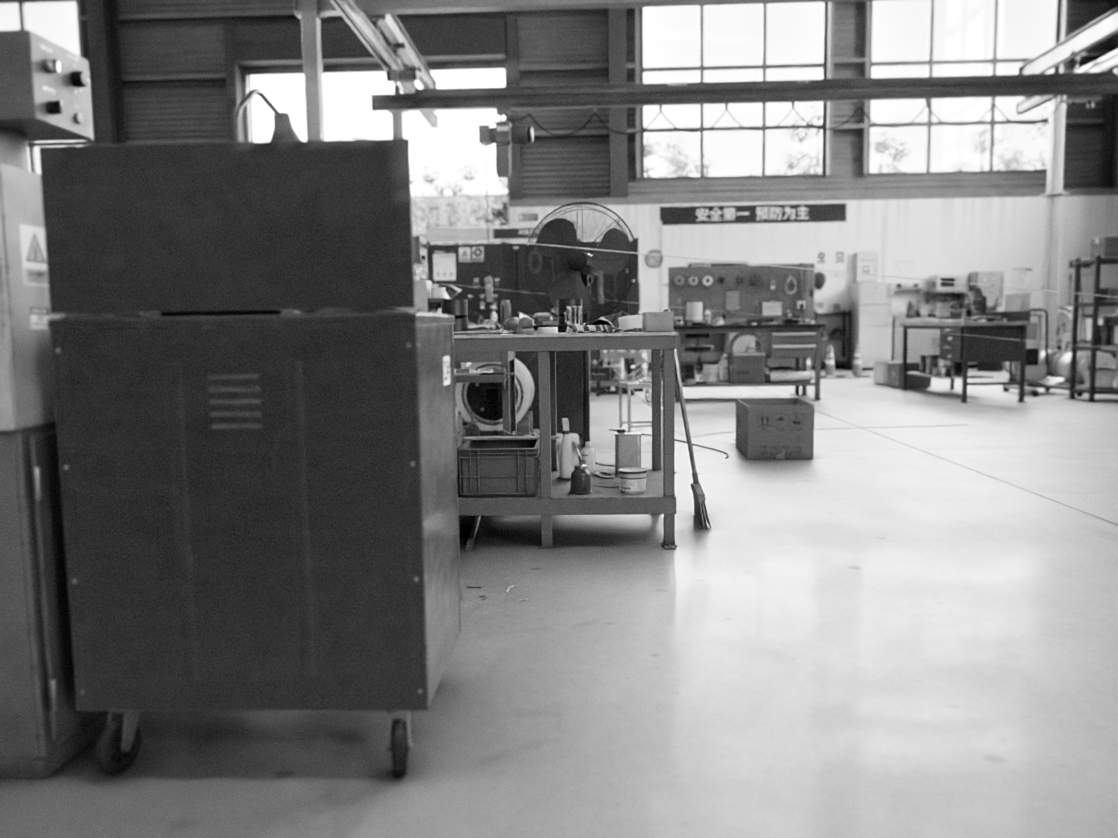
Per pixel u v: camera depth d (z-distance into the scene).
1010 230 15.512
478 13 16.084
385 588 1.640
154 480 1.634
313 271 1.587
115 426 1.626
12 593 1.664
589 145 16.258
